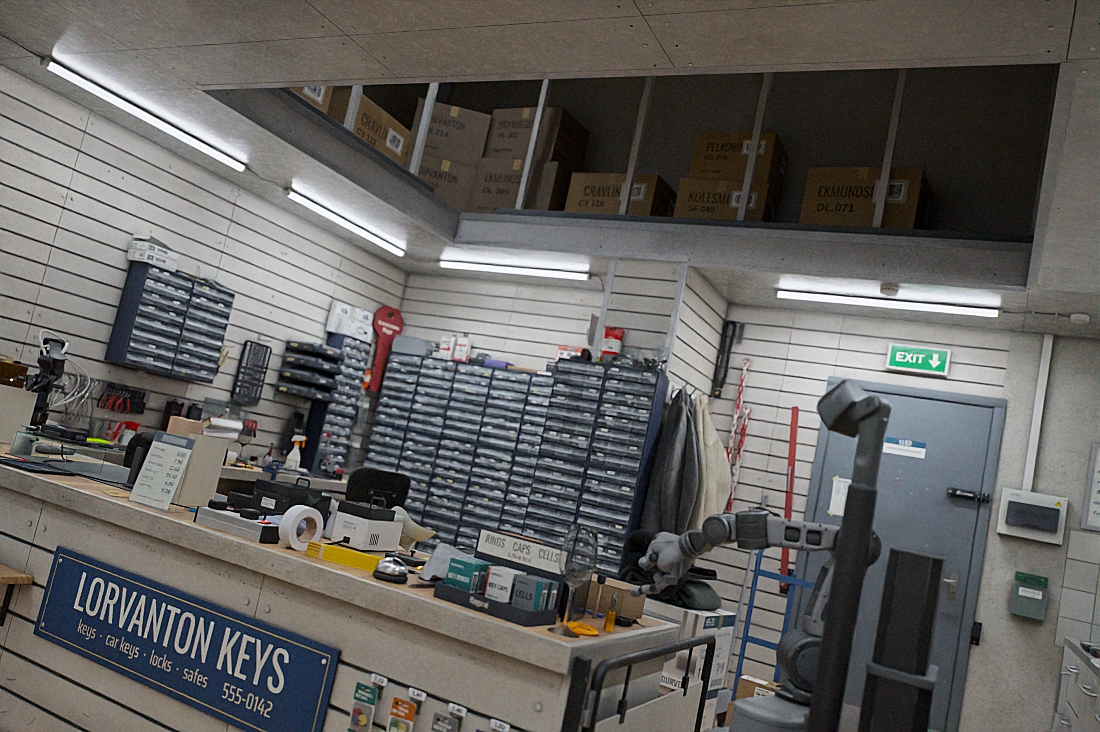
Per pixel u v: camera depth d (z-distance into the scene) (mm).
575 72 2850
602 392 4727
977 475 4754
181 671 2174
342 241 6106
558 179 5588
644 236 4958
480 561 1997
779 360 5362
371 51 3022
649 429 4578
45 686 2393
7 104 4030
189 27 3143
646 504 4650
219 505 2292
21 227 4159
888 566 1575
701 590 4189
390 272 6610
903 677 1502
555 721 1722
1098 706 2989
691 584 4168
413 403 6342
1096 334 4540
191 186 4961
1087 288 3872
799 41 2391
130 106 4107
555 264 5521
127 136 4576
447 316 6546
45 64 3741
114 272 4613
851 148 5444
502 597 1909
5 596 2536
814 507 5089
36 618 2465
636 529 4603
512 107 6688
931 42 2264
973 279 4137
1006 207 4975
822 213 4775
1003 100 5098
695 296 5007
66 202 4336
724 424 5436
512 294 6327
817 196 4810
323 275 5986
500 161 5720
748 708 1673
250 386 5508
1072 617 4433
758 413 5355
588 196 5488
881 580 4863
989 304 4416
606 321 4970
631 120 6193
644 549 4268
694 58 2602
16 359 4221
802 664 1786
